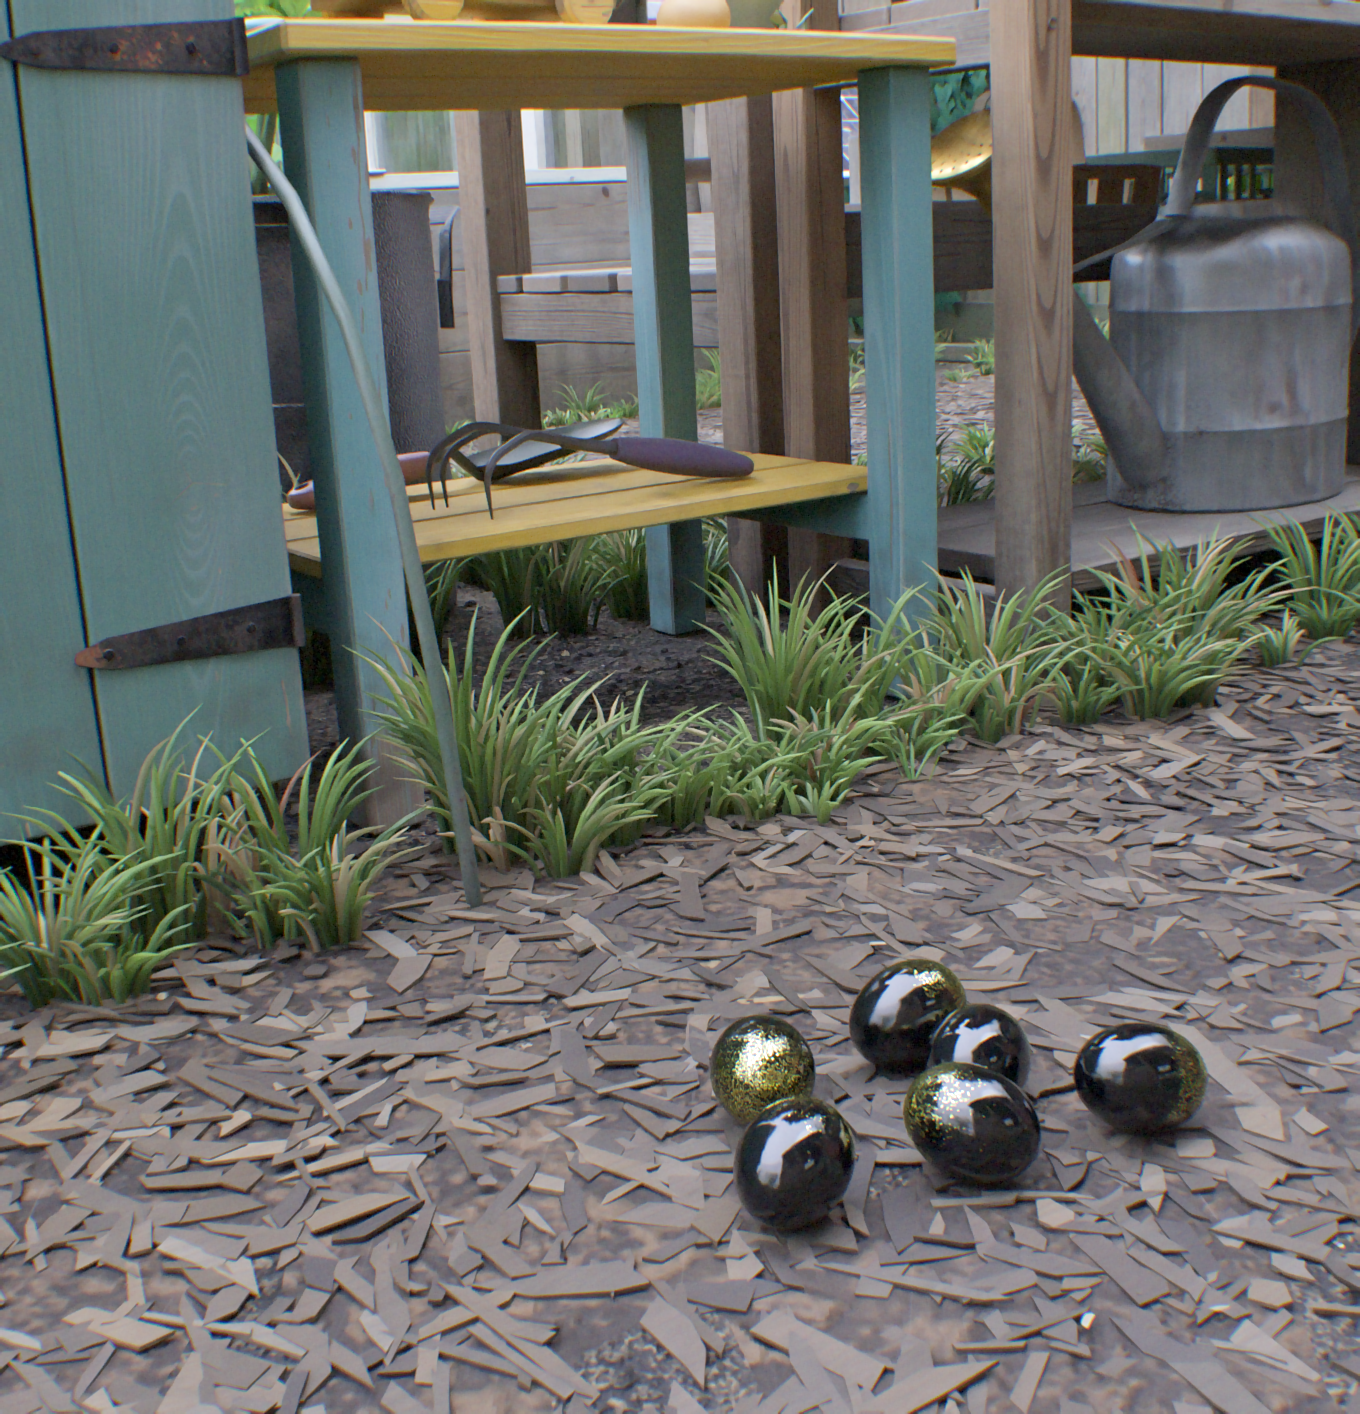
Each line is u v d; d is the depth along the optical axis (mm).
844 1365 558
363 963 906
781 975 862
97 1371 570
